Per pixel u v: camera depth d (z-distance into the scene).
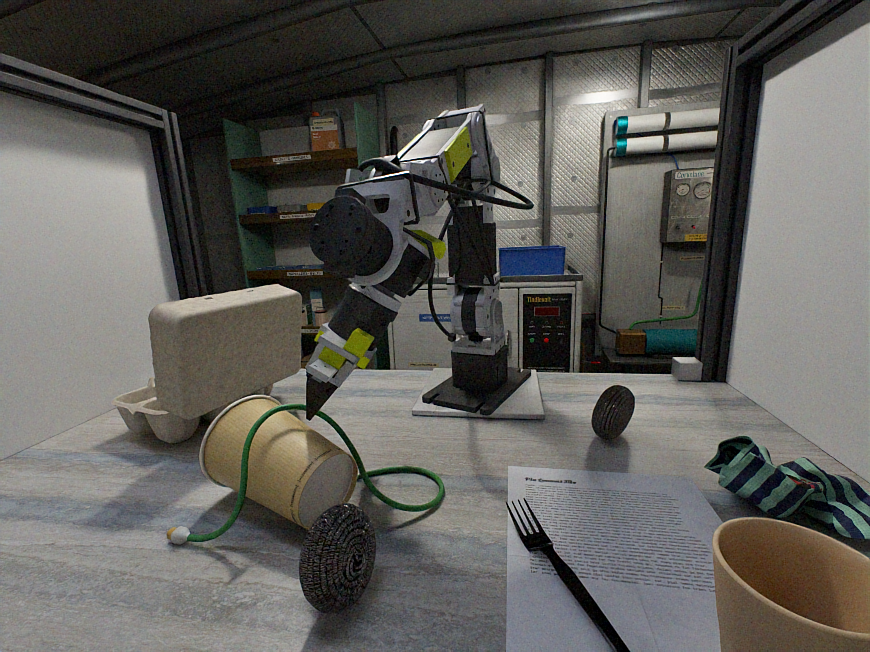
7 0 1.310
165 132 0.842
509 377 0.778
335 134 2.357
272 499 0.409
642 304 2.452
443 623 0.317
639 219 2.352
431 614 0.325
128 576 0.377
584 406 0.685
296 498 0.392
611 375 0.819
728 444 0.463
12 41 1.576
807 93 0.548
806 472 0.427
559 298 1.998
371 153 2.443
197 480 0.525
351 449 0.456
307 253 2.838
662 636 0.299
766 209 0.636
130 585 0.367
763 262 0.645
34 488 0.524
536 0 1.750
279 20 1.657
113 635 0.321
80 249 0.712
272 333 0.657
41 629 0.329
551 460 0.532
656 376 0.803
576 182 2.439
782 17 0.543
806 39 0.550
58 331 0.676
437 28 1.929
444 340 2.176
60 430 0.679
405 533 0.415
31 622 0.335
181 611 0.339
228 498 0.485
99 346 0.744
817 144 0.531
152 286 0.855
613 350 2.507
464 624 0.316
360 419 0.677
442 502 0.459
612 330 2.444
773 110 0.619
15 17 1.456
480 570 0.365
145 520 0.453
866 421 0.460
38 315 0.648
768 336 0.633
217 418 0.462
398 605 0.335
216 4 1.561
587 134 2.368
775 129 0.614
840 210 0.495
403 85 2.519
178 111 2.401
